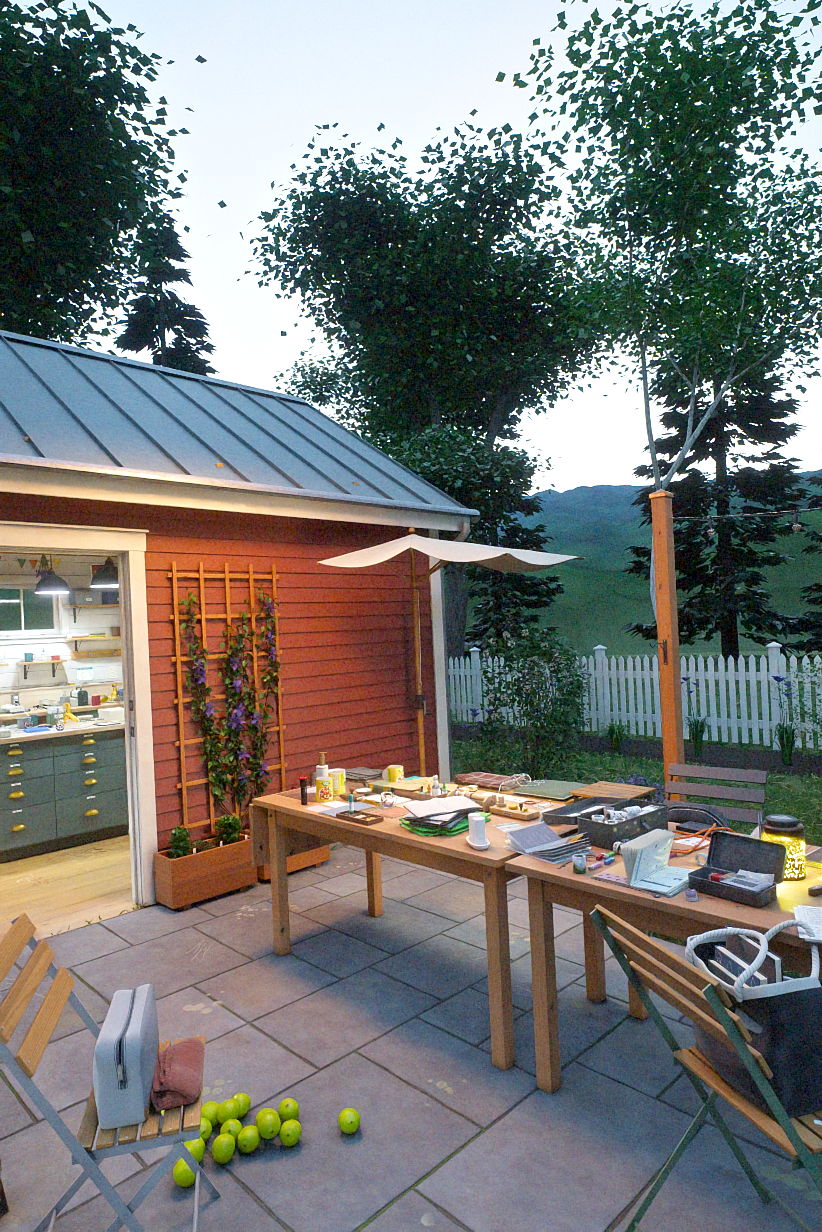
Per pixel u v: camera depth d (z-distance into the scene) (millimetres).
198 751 4448
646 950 1604
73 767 5450
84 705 7304
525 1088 2389
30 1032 1593
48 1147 2216
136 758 4188
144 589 4231
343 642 5260
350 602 5327
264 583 4818
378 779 3779
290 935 3689
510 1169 2037
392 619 5606
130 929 3861
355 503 5099
